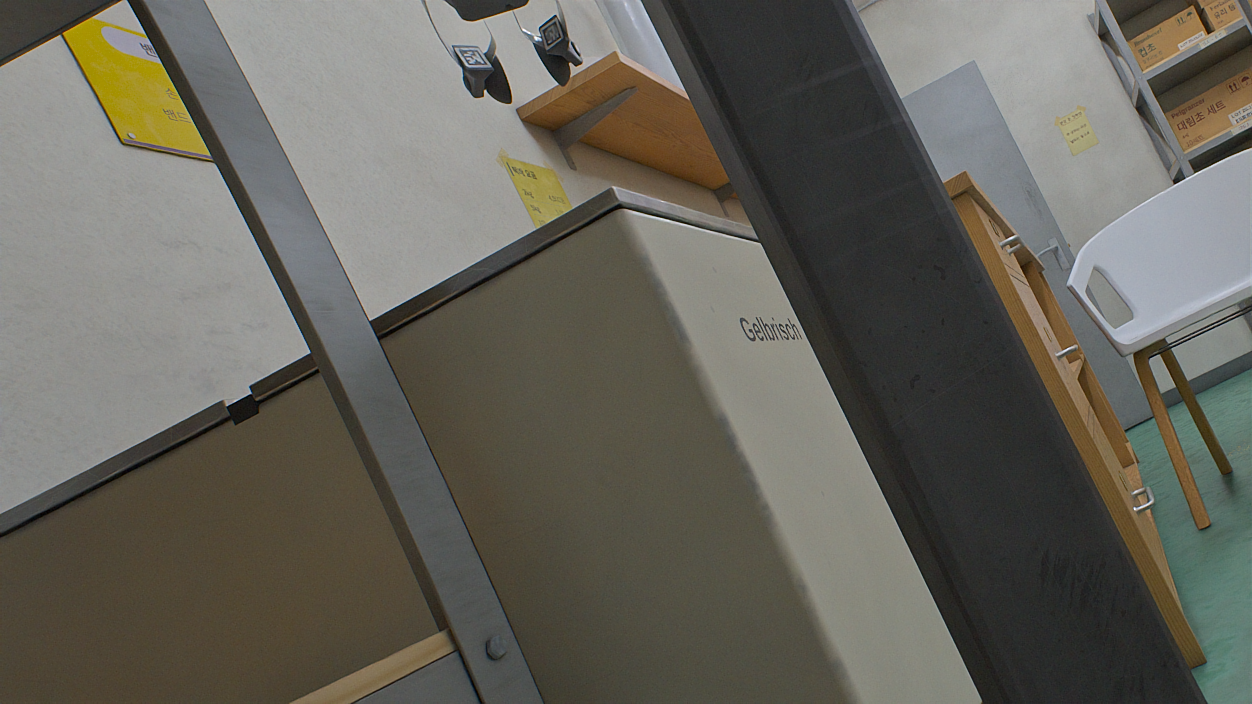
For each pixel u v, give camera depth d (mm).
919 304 194
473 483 602
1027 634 187
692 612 577
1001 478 191
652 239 600
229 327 1052
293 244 511
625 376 584
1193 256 2614
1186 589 1865
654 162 2397
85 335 918
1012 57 5008
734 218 2874
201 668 634
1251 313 4809
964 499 189
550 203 1833
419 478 510
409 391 609
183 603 636
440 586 488
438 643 477
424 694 455
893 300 193
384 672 443
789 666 567
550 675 594
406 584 610
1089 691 187
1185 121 4546
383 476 490
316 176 1286
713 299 648
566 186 1932
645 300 581
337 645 618
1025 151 5000
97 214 989
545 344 593
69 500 653
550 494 593
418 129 1552
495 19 2013
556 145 1983
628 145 2229
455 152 1617
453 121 1661
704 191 2731
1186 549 2139
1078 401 1660
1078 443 1505
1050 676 186
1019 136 5005
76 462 859
